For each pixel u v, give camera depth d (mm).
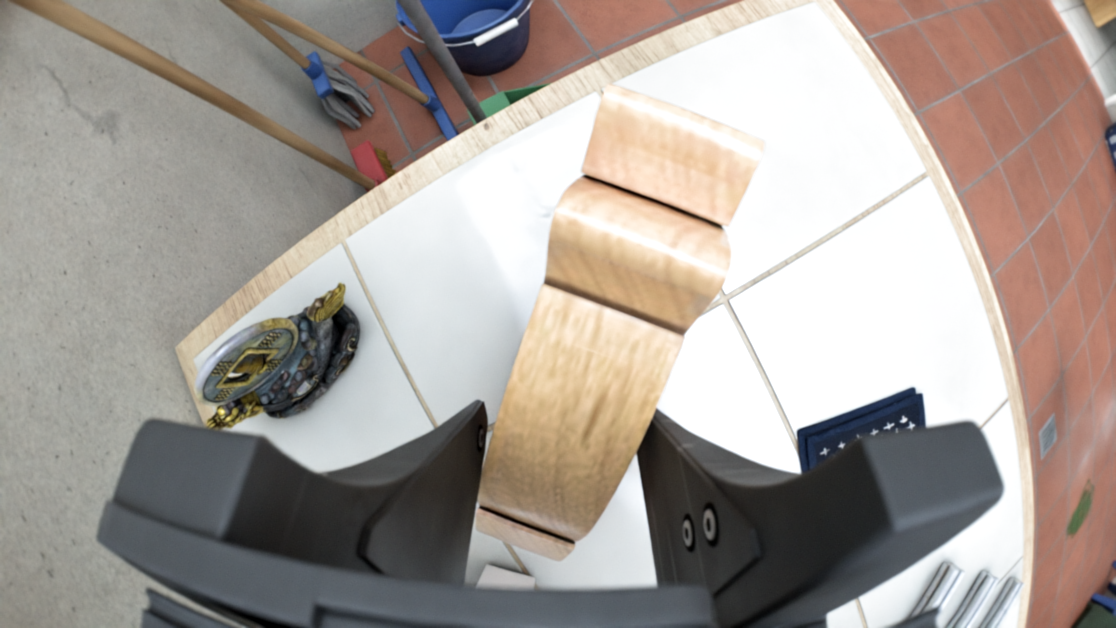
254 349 226
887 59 996
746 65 290
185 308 365
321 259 311
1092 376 917
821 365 287
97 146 281
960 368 278
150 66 317
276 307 314
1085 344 925
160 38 419
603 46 1054
